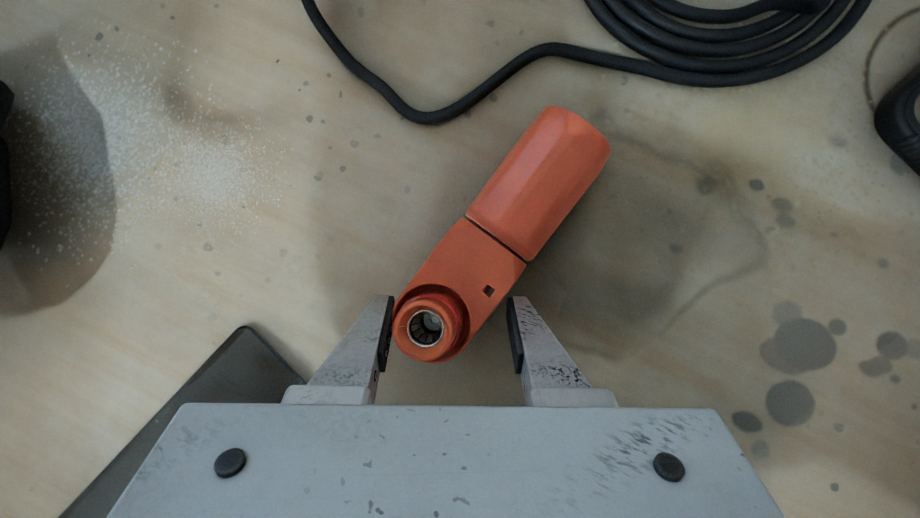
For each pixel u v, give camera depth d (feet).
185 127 0.655
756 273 0.587
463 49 0.631
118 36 0.670
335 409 0.332
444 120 0.615
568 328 0.601
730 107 0.600
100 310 0.651
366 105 0.637
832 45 0.579
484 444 0.308
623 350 0.595
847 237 0.581
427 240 0.621
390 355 0.617
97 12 0.675
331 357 0.447
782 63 0.581
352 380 0.420
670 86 0.607
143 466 0.289
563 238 0.608
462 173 0.622
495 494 0.277
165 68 0.662
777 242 0.587
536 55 0.607
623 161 0.607
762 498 0.277
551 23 0.623
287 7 0.653
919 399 0.566
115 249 0.654
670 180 0.601
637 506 0.272
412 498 0.274
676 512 0.269
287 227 0.637
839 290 0.579
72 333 0.653
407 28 0.638
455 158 0.624
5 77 0.681
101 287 0.653
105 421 0.643
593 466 0.295
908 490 0.561
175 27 0.664
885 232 0.578
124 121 0.663
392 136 0.632
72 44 0.675
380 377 0.617
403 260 0.622
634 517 0.266
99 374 0.647
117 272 0.652
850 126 0.588
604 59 0.598
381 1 0.643
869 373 0.571
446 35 0.633
